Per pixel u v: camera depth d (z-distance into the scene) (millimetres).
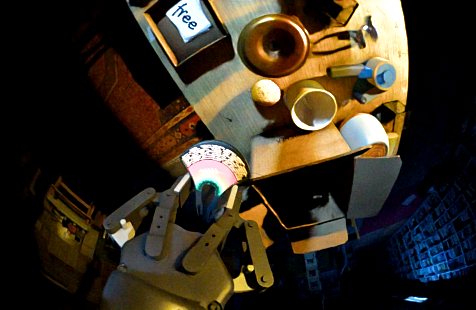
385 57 291
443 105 1005
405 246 4356
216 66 322
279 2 207
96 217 2242
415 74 838
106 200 2037
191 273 72
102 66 557
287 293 7847
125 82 767
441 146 1529
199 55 291
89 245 2408
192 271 71
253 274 94
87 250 2240
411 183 2233
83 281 1588
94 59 459
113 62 589
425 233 3101
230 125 461
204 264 81
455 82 717
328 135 385
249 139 507
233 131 479
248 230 121
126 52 585
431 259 2523
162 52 257
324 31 262
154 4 131
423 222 3184
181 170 1608
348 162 383
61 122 645
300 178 663
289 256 4277
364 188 388
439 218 2362
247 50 199
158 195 118
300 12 227
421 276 3005
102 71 590
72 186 1613
